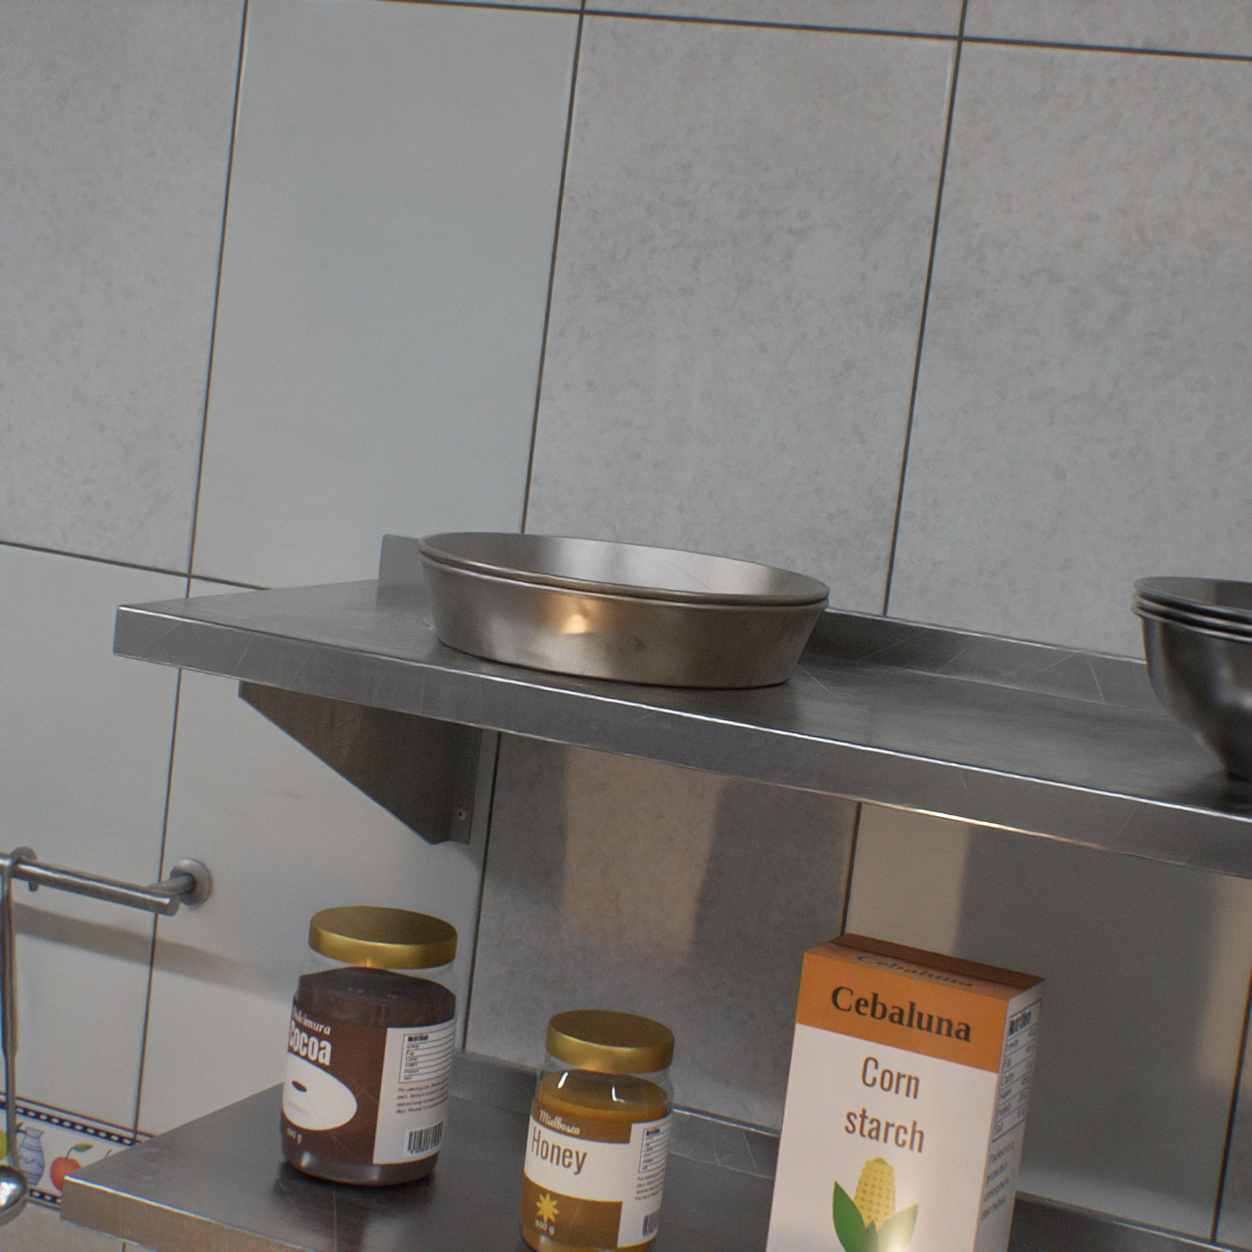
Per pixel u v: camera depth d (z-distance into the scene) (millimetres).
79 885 1781
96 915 1870
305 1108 1544
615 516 1677
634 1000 1694
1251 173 1495
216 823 1821
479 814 1733
